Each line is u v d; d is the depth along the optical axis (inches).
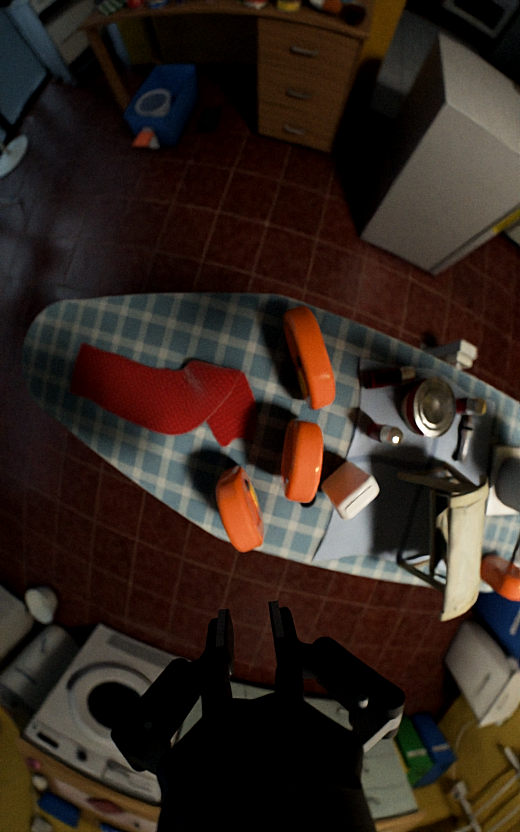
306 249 51.12
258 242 51.20
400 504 18.07
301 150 50.00
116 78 35.04
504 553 18.17
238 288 51.67
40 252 51.74
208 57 44.17
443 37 16.24
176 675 4.74
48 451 53.67
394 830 20.08
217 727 3.31
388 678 55.06
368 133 49.35
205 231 51.23
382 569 18.32
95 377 17.85
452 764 38.92
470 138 19.67
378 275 51.08
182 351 17.87
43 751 21.95
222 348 17.83
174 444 18.13
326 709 48.60
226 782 2.54
